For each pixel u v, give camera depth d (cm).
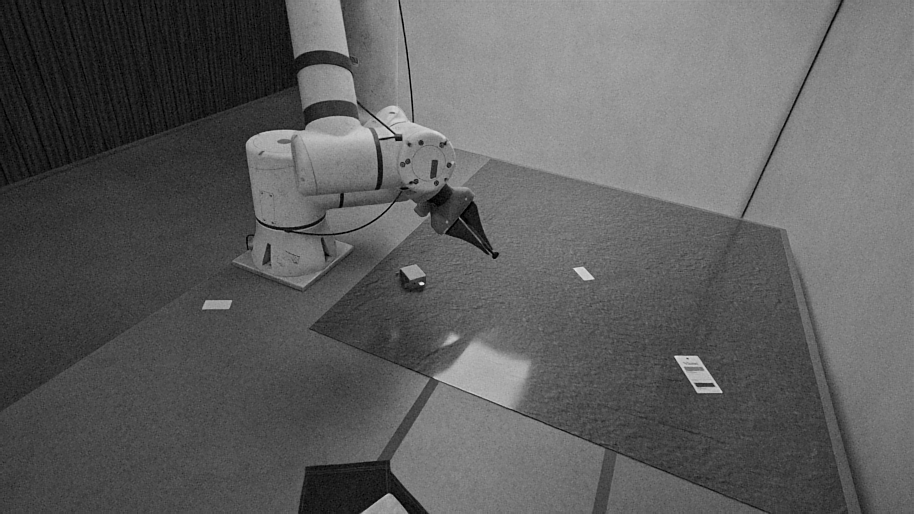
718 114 226.3
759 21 204.6
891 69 135.4
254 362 95.1
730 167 234.9
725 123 227.0
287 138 110.0
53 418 81.5
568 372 99.5
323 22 77.9
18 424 80.0
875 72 144.7
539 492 77.8
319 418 85.8
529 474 80.2
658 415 92.3
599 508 76.4
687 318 117.2
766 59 209.8
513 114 262.2
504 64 251.6
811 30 199.7
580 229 148.8
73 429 80.1
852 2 180.9
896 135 122.5
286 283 114.8
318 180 75.7
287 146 106.3
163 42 429.2
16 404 83.1
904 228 107.6
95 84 386.0
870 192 126.8
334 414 86.7
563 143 259.5
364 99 105.6
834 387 116.3
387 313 109.8
